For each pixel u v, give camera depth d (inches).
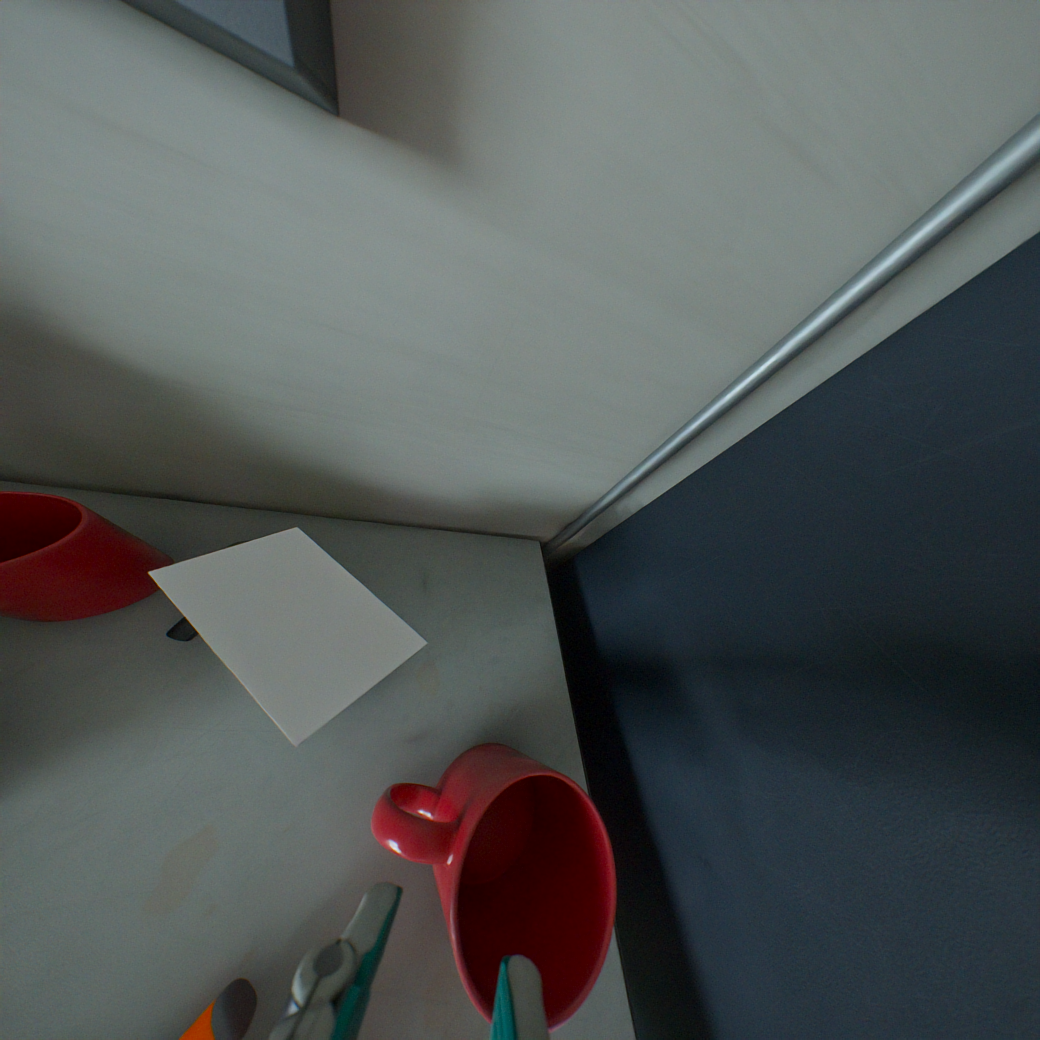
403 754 7.68
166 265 5.31
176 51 3.56
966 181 4.70
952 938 4.10
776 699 6.55
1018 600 4.21
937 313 5.60
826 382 7.05
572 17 3.52
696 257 5.67
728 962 6.28
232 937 5.11
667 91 4.01
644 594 10.95
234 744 6.83
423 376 7.53
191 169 4.36
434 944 5.72
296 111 3.98
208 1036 4.15
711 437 10.23
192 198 4.61
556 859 6.13
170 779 6.16
